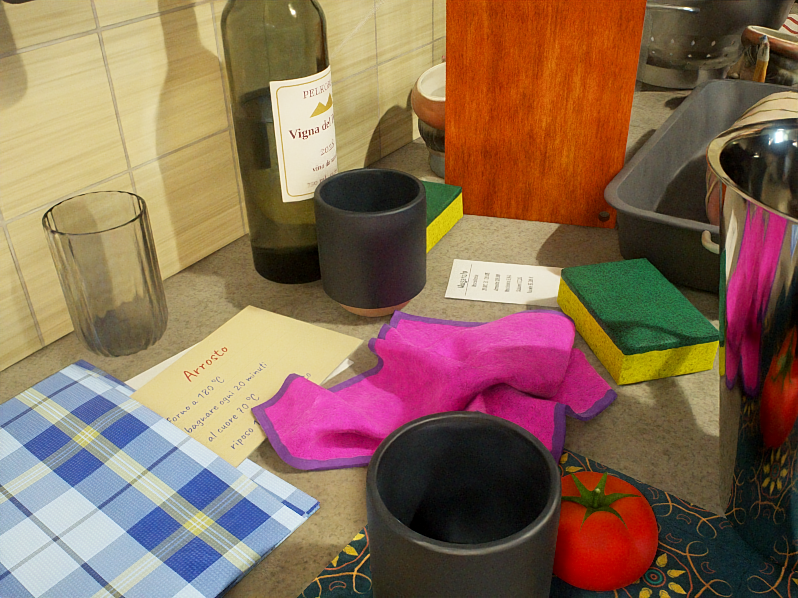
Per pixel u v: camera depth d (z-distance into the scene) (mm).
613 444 468
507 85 650
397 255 546
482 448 358
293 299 609
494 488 368
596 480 380
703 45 931
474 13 626
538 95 648
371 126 802
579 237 683
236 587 390
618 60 618
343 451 464
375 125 808
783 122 391
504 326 529
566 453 458
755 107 715
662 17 922
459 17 631
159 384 514
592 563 351
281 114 548
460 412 352
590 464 450
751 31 849
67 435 473
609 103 637
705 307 589
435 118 740
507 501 366
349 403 496
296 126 555
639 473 448
